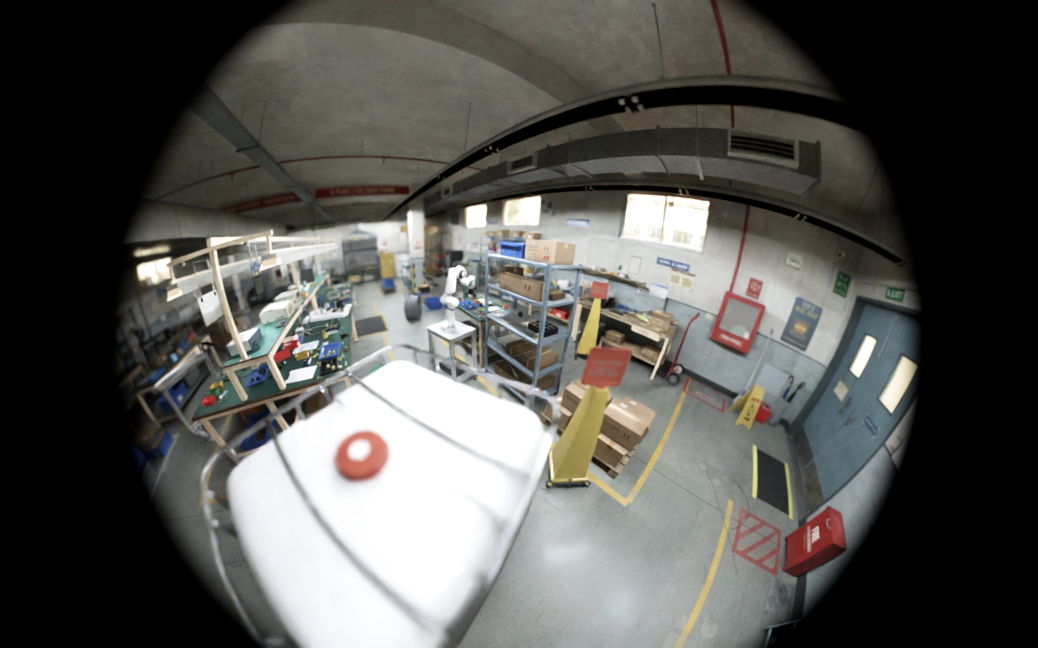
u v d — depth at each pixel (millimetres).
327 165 2318
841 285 801
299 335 1848
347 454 485
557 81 998
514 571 878
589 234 3989
